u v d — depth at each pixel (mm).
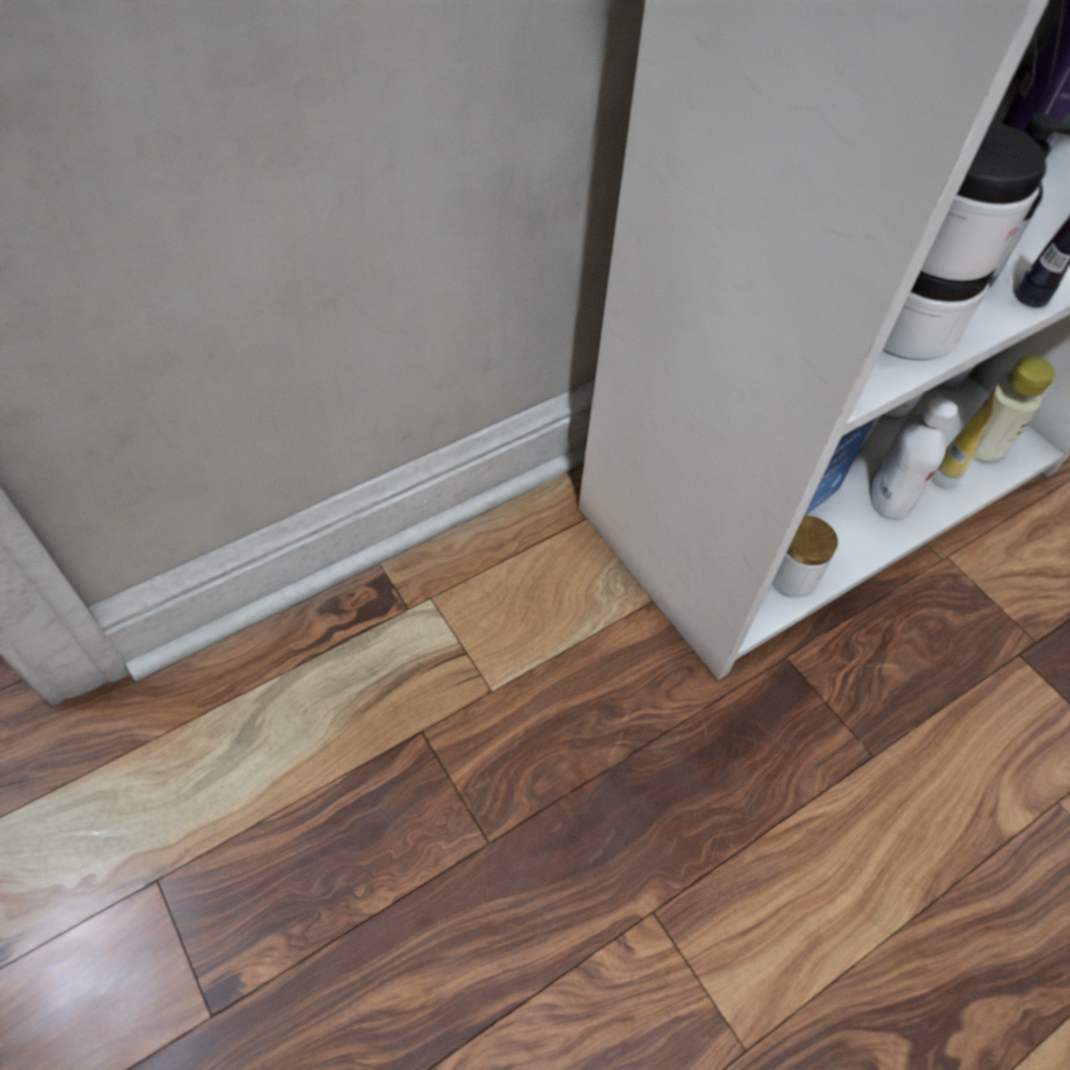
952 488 1228
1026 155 678
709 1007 906
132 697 1068
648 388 953
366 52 711
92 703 1062
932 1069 883
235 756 1033
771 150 663
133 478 892
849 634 1152
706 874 980
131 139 660
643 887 969
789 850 997
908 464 1112
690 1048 886
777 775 1044
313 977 908
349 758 1037
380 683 1090
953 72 519
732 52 654
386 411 1026
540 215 939
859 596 1185
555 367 1142
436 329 976
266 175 739
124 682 1079
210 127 686
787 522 845
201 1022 883
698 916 955
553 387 1171
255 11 644
